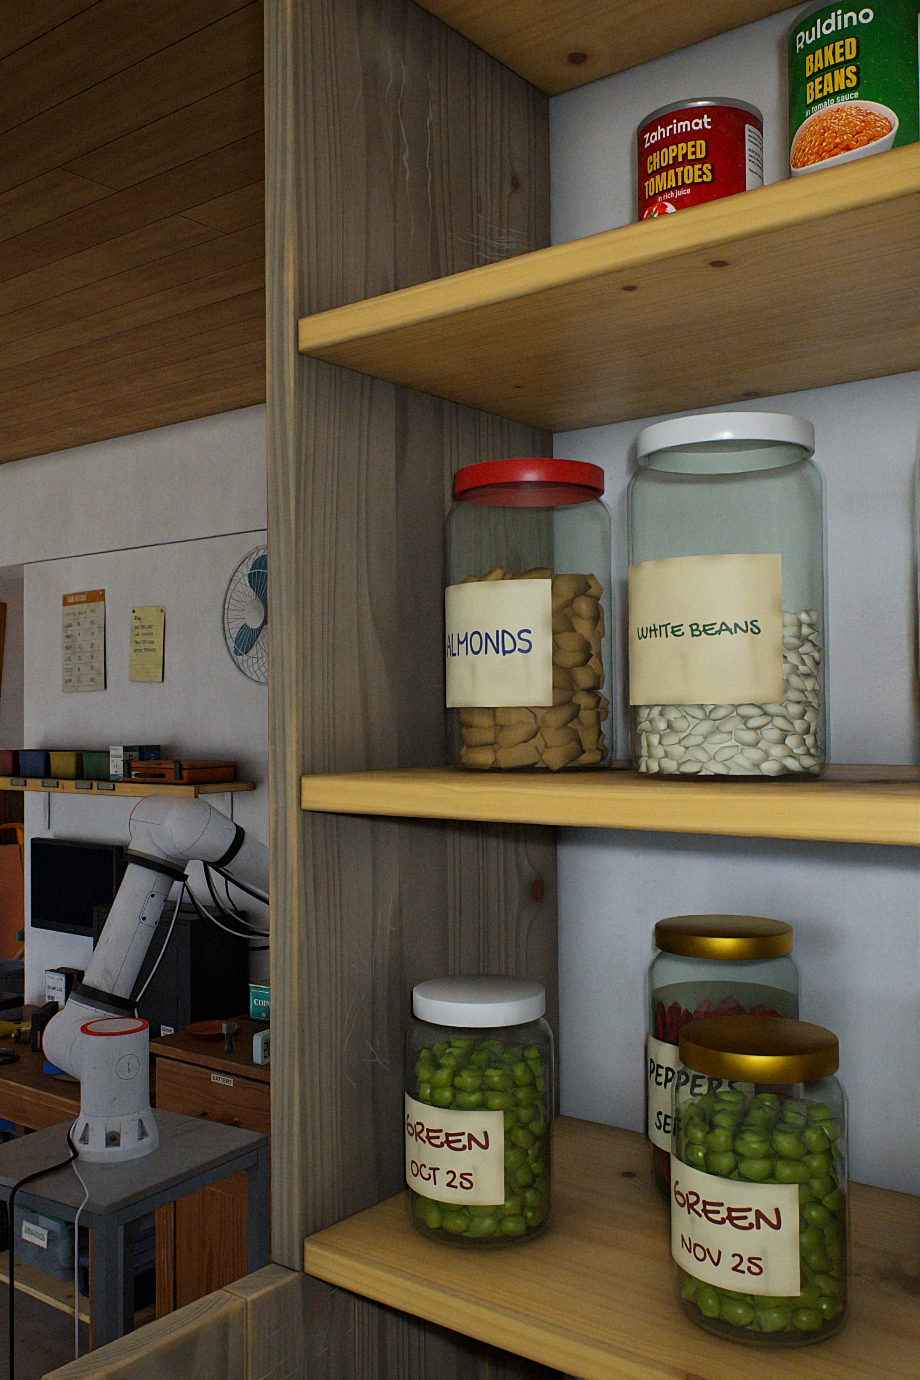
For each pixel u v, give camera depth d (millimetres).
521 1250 725
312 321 747
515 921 927
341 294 789
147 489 3510
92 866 3525
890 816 530
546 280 643
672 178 714
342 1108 775
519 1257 715
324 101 780
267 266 766
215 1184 2711
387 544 819
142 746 3358
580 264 630
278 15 763
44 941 3796
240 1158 2150
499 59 926
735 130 710
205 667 3350
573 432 975
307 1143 750
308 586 760
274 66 764
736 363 785
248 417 3255
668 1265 703
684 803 591
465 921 879
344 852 781
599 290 647
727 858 890
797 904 857
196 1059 2738
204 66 1544
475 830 890
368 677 802
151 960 3156
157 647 3471
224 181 1877
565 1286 679
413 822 835
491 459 914
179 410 3287
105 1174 2025
